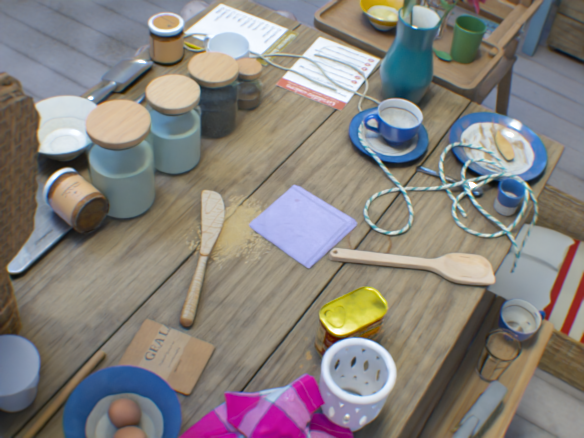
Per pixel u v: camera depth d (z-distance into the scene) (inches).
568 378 78.43
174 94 49.14
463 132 58.27
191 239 49.01
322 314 42.22
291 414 37.94
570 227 90.48
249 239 49.53
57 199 46.40
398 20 55.27
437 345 45.43
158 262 47.46
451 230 51.96
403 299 47.54
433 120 59.77
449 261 49.50
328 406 38.92
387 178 54.73
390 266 49.24
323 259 49.04
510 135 59.02
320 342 43.22
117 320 44.22
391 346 45.07
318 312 46.21
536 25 116.60
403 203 53.22
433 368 44.29
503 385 55.02
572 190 99.96
